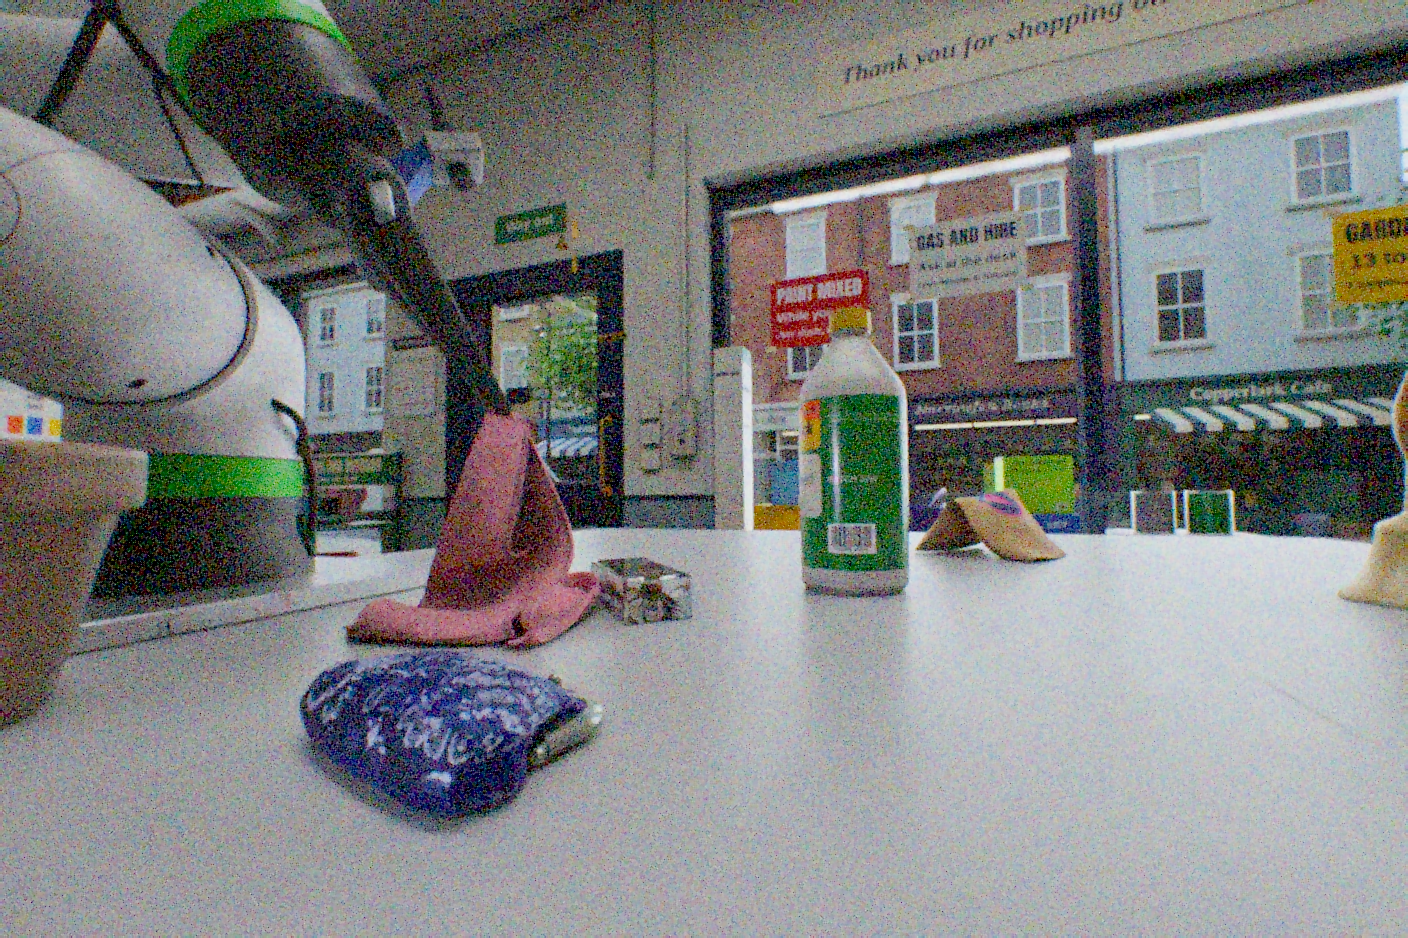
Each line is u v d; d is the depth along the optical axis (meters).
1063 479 1.748
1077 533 1.704
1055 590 0.426
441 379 2.763
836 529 0.413
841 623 0.326
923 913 0.101
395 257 0.334
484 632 0.280
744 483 2.152
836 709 0.196
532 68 2.639
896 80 2.061
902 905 0.103
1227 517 1.451
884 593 0.411
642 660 0.257
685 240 2.318
